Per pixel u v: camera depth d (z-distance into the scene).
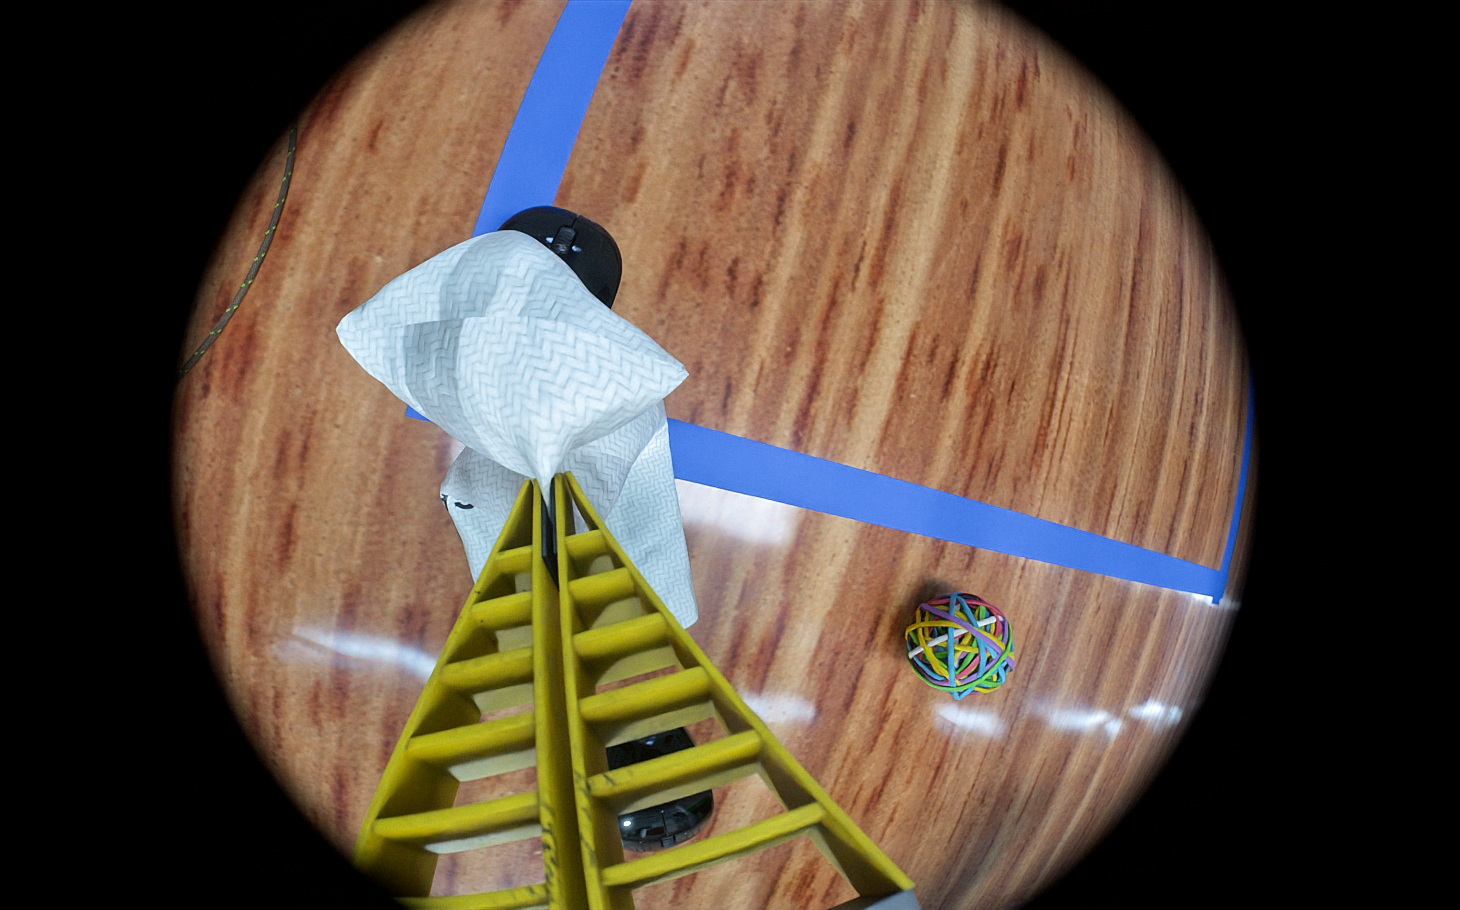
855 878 0.067
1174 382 0.378
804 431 0.275
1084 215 0.328
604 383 0.106
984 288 0.303
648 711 0.081
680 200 0.243
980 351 0.306
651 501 0.241
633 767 0.066
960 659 0.257
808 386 0.273
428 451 0.220
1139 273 0.353
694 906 0.286
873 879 0.059
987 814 0.359
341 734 0.217
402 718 0.226
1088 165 0.327
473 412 0.113
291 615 0.207
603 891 0.055
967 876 0.365
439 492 0.223
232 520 0.195
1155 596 0.398
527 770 0.247
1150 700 0.421
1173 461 0.387
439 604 0.227
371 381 0.210
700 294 0.250
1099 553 0.363
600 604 0.099
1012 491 0.326
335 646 0.214
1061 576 0.351
